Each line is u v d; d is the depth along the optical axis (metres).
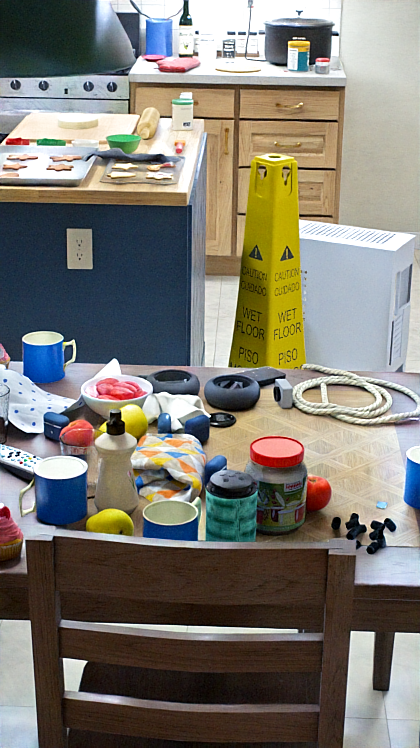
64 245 3.715
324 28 5.817
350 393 2.703
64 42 2.029
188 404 2.521
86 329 3.802
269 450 2.103
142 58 6.041
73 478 2.128
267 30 5.863
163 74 5.626
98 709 1.819
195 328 4.102
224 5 6.136
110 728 1.827
